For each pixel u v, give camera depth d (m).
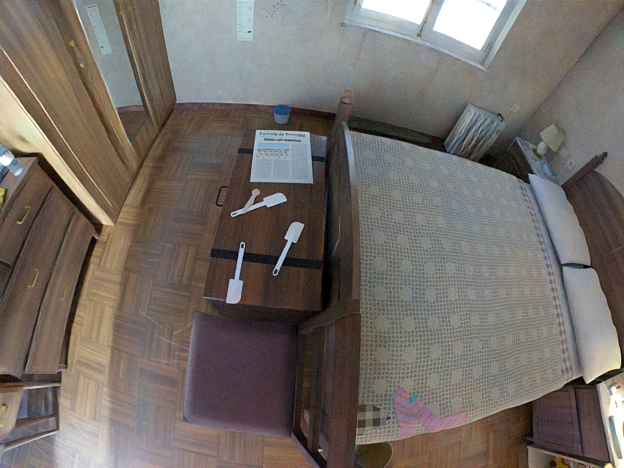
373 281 0.898
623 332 0.760
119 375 1.012
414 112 1.994
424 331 0.827
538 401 1.019
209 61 1.648
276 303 0.905
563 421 0.796
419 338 0.813
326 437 0.628
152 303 1.256
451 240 1.030
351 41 1.495
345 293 0.754
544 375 0.741
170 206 1.562
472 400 0.694
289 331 0.880
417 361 0.771
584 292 0.871
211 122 1.981
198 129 1.927
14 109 0.524
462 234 1.055
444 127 2.078
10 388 0.544
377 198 1.076
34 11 0.427
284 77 1.811
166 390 1.040
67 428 0.766
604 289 0.940
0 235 0.570
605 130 0.968
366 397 0.699
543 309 0.914
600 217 1.024
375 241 0.976
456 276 0.948
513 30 1.097
